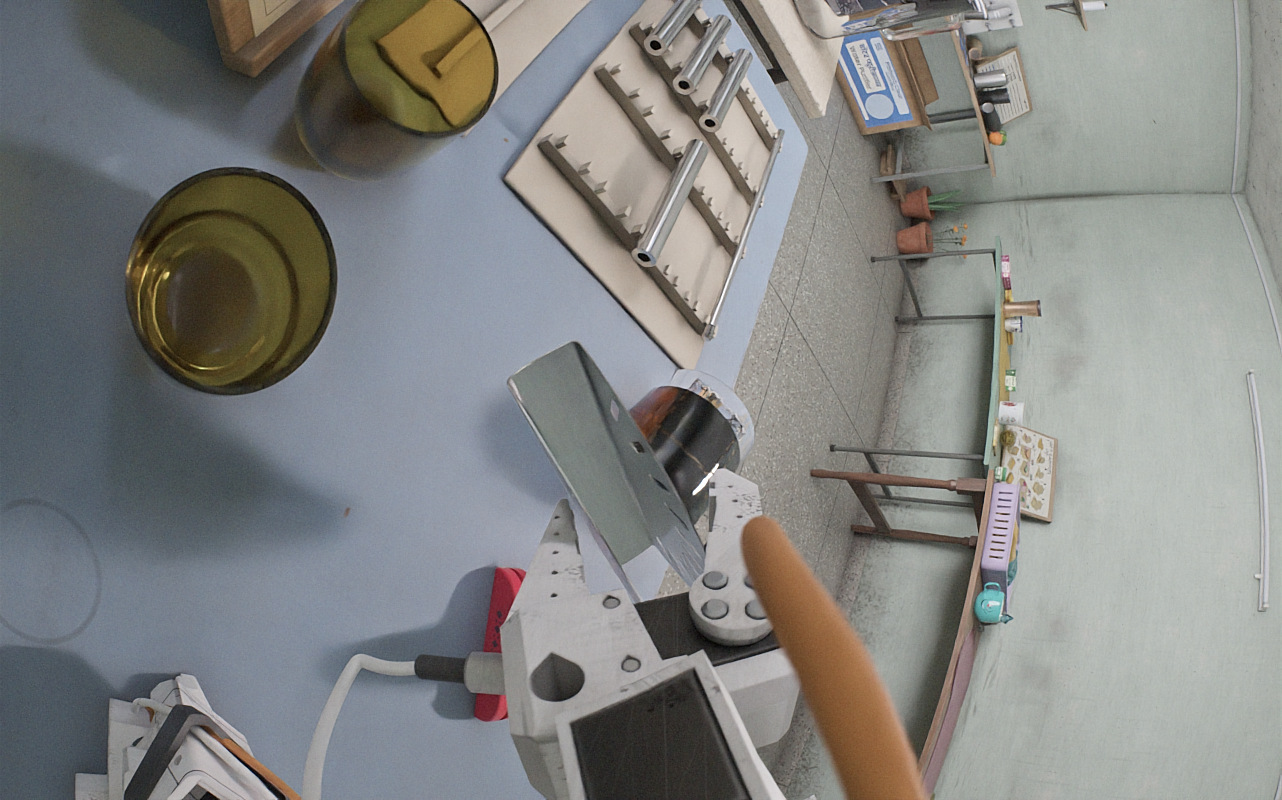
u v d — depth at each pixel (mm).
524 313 348
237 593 223
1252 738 994
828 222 2516
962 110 2859
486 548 332
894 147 3364
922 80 2673
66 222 157
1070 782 1514
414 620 295
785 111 608
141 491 191
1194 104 1802
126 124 171
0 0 101
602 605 132
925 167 3385
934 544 2549
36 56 127
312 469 254
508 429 342
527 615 130
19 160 134
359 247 268
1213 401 1805
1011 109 2553
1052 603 2006
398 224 284
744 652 120
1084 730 1603
